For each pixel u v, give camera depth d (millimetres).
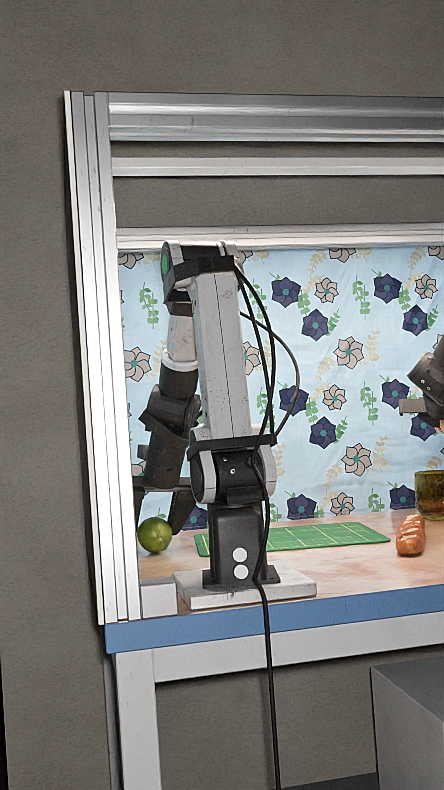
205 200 1536
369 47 1632
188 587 874
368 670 1574
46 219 1463
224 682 1505
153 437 1156
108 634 798
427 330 1547
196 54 1544
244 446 901
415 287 1545
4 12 1461
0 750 2211
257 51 1574
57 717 1430
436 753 1066
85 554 1454
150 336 1435
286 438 1480
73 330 1255
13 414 1435
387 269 1535
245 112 859
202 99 840
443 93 1667
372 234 1498
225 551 863
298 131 869
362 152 1618
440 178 1657
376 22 1638
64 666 1437
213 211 1539
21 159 1457
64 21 1487
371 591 861
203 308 917
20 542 1428
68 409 1458
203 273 931
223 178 1546
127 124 823
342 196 1604
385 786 1258
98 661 1452
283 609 836
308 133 889
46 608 1434
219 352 915
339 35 1617
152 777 811
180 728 1481
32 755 1418
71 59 1487
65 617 1441
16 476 1431
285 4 1592
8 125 1454
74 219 808
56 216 1468
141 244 1399
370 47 1632
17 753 1412
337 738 1553
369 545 1148
